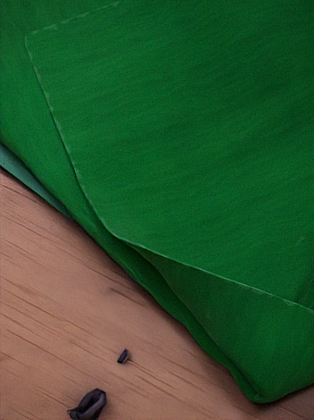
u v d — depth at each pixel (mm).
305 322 412
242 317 415
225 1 461
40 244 454
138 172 453
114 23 469
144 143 455
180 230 447
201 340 434
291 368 415
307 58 453
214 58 460
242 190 447
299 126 446
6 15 474
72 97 460
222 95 458
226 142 454
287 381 418
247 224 442
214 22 460
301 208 437
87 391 438
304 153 443
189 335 441
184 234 447
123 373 439
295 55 453
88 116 457
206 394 435
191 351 439
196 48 462
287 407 432
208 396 435
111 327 444
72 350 442
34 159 450
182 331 442
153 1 468
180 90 460
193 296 422
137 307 445
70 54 466
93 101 459
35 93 461
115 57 465
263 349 414
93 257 451
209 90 459
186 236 446
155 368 438
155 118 457
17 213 458
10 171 459
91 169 449
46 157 450
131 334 442
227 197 448
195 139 456
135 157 454
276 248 434
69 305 447
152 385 437
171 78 461
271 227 437
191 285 420
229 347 421
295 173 441
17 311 447
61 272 450
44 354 442
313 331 413
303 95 449
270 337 413
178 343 440
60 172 448
